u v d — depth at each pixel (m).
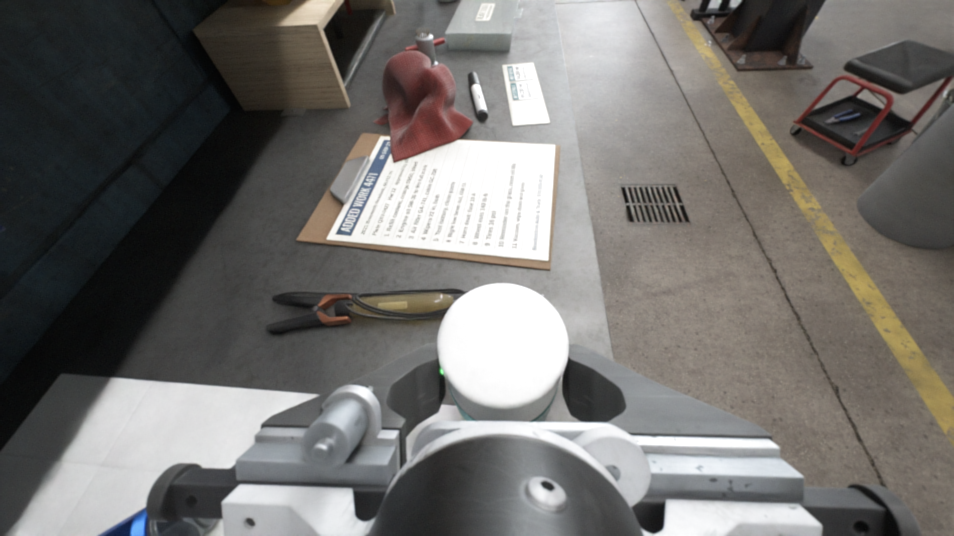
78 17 0.428
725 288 1.353
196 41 0.588
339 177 0.503
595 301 0.377
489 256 0.417
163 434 0.325
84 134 0.435
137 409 0.340
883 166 1.679
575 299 0.380
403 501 0.060
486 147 0.537
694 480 0.084
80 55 0.430
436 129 0.543
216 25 0.547
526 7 0.851
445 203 0.472
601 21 2.801
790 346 1.209
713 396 1.131
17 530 0.288
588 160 1.836
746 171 1.717
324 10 0.555
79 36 0.429
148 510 0.088
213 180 0.538
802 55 2.275
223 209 0.498
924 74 1.411
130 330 0.392
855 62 1.508
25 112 0.382
